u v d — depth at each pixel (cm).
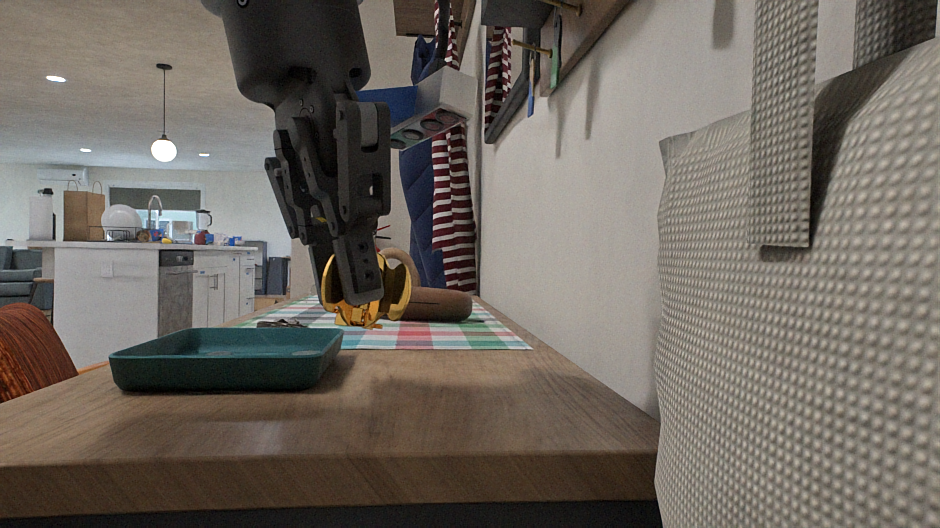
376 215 31.4
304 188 35.3
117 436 26.4
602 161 48.5
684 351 17.9
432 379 39.0
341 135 29.3
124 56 490.9
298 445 25.4
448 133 132.4
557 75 51.2
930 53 10.6
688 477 17.0
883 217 10.4
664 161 22.4
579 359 54.2
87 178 1159.5
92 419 29.0
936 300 9.2
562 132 62.1
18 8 399.6
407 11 211.8
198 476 23.8
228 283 549.9
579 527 26.6
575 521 26.5
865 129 11.0
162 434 26.7
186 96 612.8
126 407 31.2
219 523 25.1
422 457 24.7
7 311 198.1
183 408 31.1
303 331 47.0
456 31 229.7
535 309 74.2
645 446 26.2
